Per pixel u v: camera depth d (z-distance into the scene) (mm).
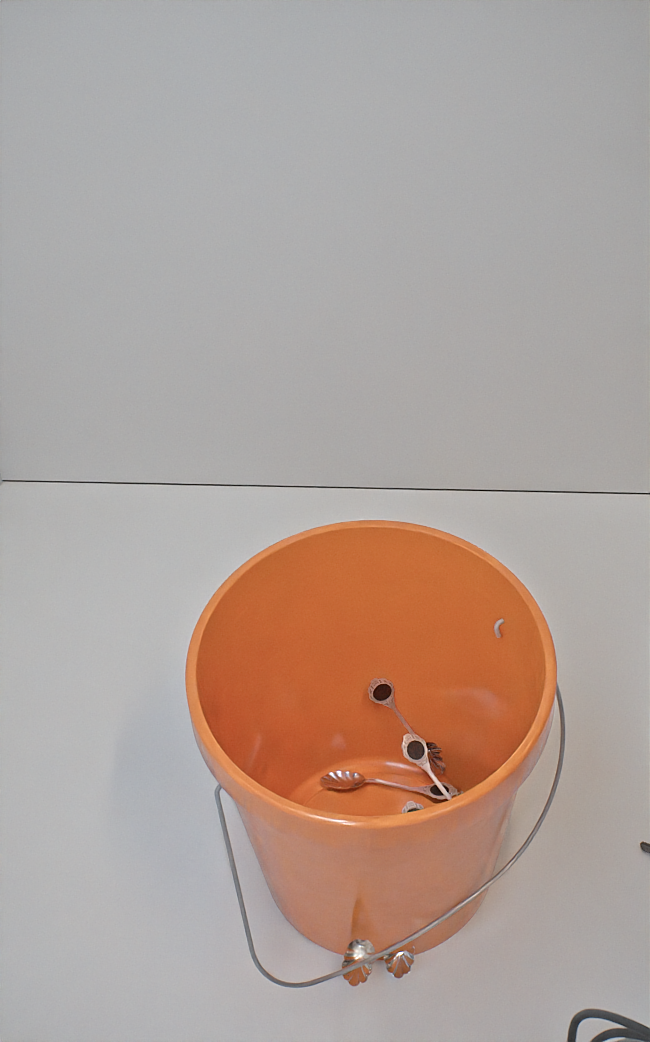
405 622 1446
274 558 1372
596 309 1567
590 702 1598
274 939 1470
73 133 1459
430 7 1347
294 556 1383
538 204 1483
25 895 1506
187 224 1525
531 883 1491
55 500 1775
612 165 1447
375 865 1287
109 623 1678
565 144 1435
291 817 1231
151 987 1449
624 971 1438
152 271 1568
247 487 1774
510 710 1406
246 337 1621
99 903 1498
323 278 1561
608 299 1557
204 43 1385
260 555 1366
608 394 1645
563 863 1501
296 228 1520
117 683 1635
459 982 1439
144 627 1673
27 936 1482
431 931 1418
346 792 1547
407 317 1589
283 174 1477
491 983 1437
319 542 1383
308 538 1377
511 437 1697
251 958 1461
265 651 1423
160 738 1596
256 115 1433
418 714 1517
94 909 1495
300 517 1747
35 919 1492
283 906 1445
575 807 1533
